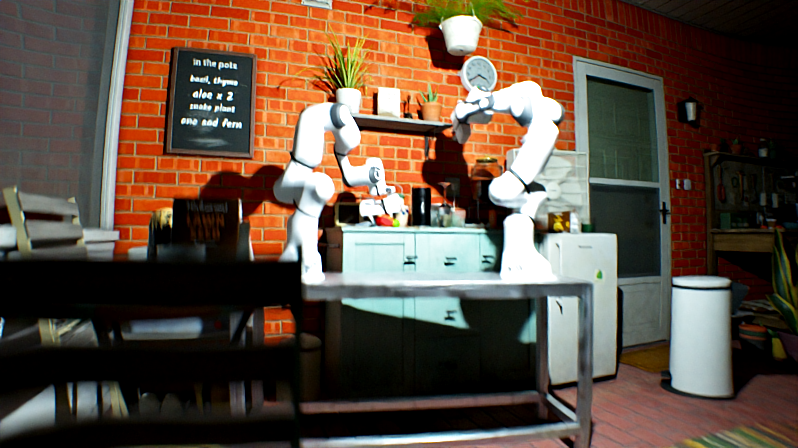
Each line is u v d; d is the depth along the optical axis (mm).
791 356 2496
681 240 3278
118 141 2031
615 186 3067
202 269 324
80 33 1549
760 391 2114
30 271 296
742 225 3306
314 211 1548
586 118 3004
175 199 809
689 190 3339
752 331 2650
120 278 313
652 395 2082
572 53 2992
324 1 2381
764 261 3670
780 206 3663
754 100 3748
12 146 1159
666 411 1866
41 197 1180
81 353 327
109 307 319
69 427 349
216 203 829
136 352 337
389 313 1984
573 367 2249
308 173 1639
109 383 342
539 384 1835
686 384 2051
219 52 2185
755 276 3615
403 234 2019
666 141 3272
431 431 1775
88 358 330
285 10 2336
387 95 2397
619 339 3010
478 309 2130
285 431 398
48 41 1331
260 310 347
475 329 2119
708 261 3358
